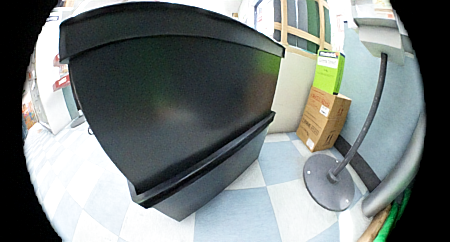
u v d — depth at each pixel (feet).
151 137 0.447
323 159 1.624
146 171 0.476
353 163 1.266
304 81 1.969
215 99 0.652
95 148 1.587
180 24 0.332
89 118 0.213
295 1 1.220
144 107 0.380
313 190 1.129
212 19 0.409
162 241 0.628
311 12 1.292
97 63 0.182
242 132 1.078
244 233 0.822
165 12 0.265
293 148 2.069
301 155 1.871
